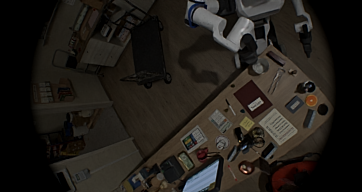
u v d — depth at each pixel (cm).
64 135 382.1
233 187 185.4
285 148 83.1
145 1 231.0
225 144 102.8
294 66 80.8
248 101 93.8
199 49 211.1
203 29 207.6
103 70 339.6
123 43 280.4
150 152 262.3
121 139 305.9
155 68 217.1
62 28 212.1
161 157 133.7
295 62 150.0
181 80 227.2
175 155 125.5
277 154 85.4
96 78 335.5
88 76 320.4
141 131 273.4
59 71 266.7
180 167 119.6
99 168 194.5
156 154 136.8
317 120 73.7
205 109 111.0
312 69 140.6
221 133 104.8
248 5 68.4
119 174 210.9
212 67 201.3
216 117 104.8
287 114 83.1
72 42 226.3
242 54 56.5
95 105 281.0
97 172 189.9
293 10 147.6
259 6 66.8
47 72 241.5
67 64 262.2
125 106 296.8
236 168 98.8
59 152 413.7
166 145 130.5
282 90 84.6
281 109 84.9
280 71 84.5
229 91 101.7
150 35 222.0
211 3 65.9
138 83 235.9
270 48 87.8
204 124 111.5
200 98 210.8
